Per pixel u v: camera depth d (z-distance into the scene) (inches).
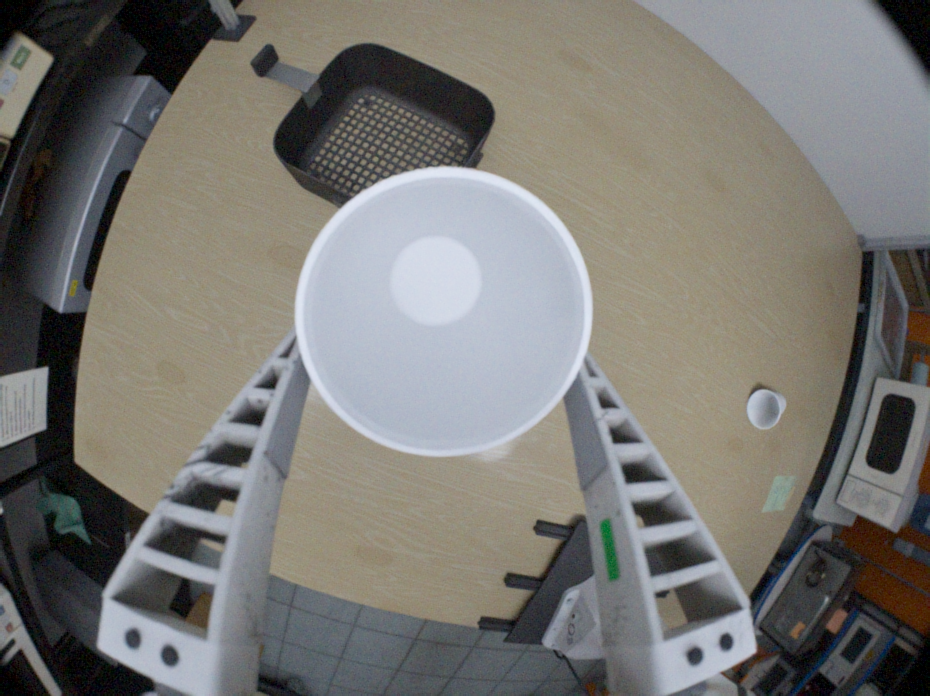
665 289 20.45
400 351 5.68
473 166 16.68
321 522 19.01
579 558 20.74
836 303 24.36
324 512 18.97
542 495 20.80
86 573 25.32
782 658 50.48
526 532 20.99
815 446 26.02
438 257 6.55
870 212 20.06
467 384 5.18
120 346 15.88
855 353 40.37
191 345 16.75
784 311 22.69
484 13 16.56
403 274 6.60
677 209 19.99
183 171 15.34
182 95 14.42
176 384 16.82
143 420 16.63
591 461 3.45
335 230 3.21
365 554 19.64
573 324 3.92
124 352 15.97
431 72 13.34
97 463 16.18
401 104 16.60
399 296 6.73
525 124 17.98
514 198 3.31
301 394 3.75
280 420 3.13
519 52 17.28
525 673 62.80
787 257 22.23
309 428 18.31
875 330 25.26
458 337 6.40
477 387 5.04
